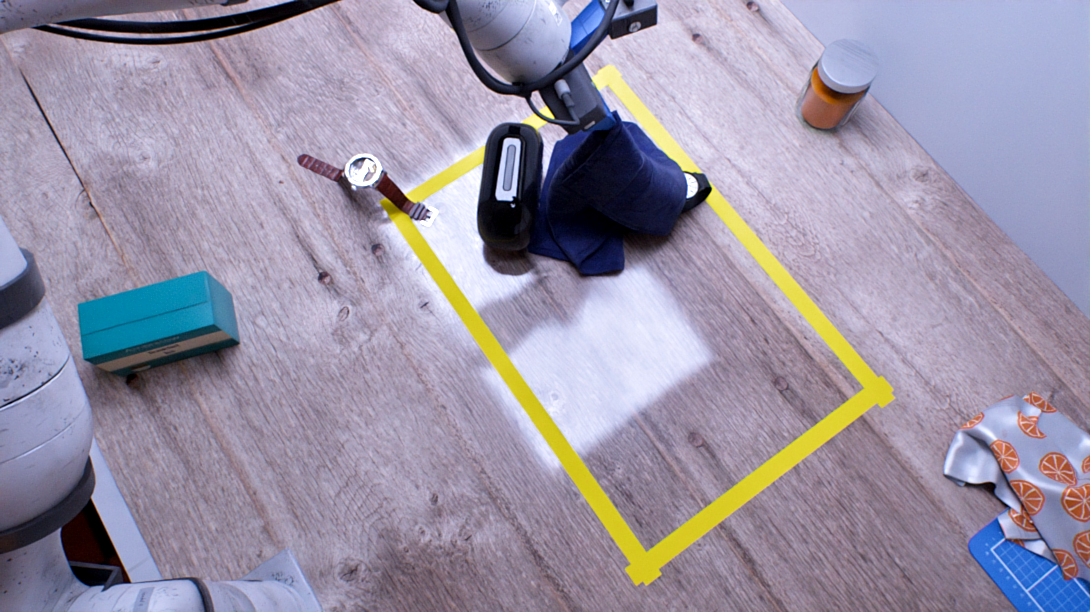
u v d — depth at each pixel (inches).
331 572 32.71
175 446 34.52
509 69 24.88
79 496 18.31
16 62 41.34
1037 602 32.02
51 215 38.34
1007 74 32.56
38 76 41.04
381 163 39.16
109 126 40.00
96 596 20.63
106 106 40.40
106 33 41.92
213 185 38.82
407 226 37.99
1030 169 34.25
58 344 17.16
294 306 36.66
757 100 40.22
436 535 33.17
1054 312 36.28
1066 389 35.06
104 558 66.51
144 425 34.84
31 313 16.28
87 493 18.65
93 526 67.40
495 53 24.22
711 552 32.86
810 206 38.19
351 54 41.36
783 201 38.29
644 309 36.48
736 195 38.42
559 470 34.04
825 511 33.38
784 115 39.91
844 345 35.82
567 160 33.30
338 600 32.34
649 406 34.95
